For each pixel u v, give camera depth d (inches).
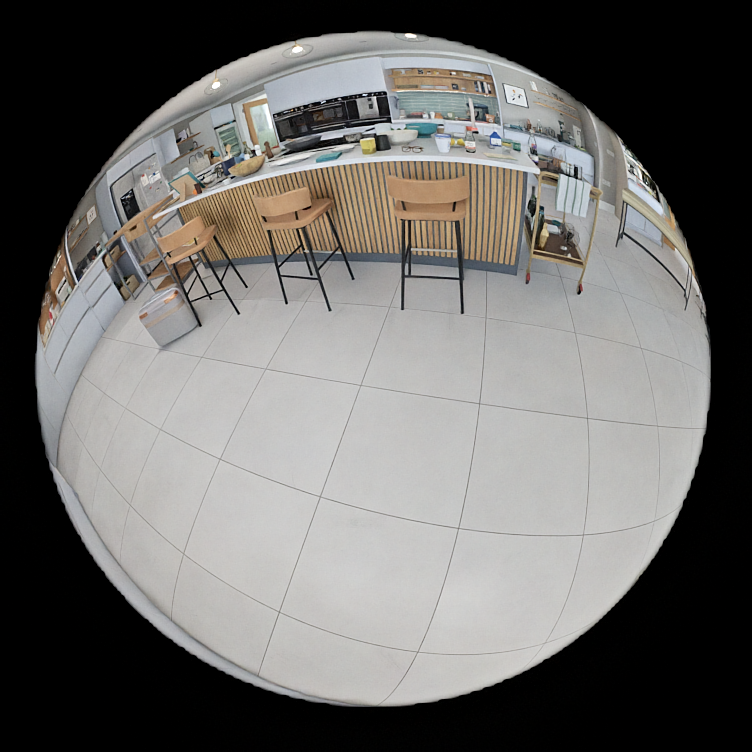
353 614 35.06
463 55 69.54
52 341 61.39
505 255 73.20
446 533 41.89
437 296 75.01
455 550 39.85
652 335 56.42
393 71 99.14
